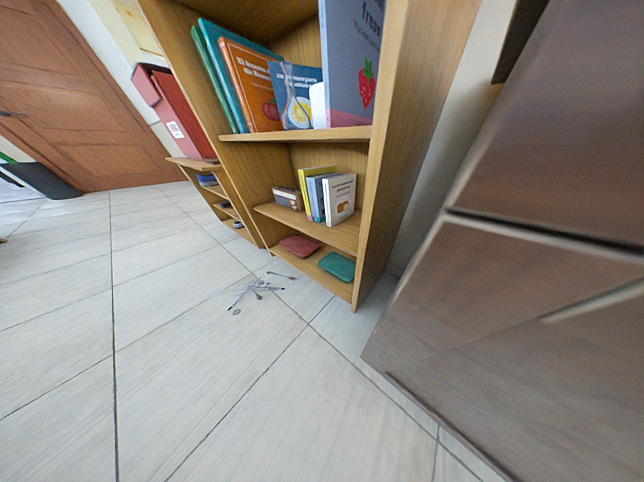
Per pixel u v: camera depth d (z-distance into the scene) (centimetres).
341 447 30.2
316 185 39.8
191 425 32.4
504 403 12.4
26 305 56.0
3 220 116.3
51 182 151.7
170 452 29.6
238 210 63.1
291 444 30.5
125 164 193.1
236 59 32.0
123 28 110.1
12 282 65.1
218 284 64.9
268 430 31.9
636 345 5.0
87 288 62.7
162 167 217.9
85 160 171.6
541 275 5.4
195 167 50.1
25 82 135.0
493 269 6.3
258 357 42.8
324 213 48.1
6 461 28.6
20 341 45.8
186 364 41.3
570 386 8.0
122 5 152.9
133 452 29.5
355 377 39.3
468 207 5.6
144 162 204.0
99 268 72.7
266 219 68.2
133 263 75.9
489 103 26.9
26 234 98.9
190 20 32.4
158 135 196.8
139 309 54.9
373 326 50.4
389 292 62.1
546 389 9.0
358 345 45.6
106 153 179.8
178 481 27.0
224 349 44.4
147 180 212.2
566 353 7.1
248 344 45.6
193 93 36.9
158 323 50.7
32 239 93.9
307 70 35.7
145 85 50.9
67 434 31.3
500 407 13.1
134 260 77.8
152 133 198.4
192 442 30.6
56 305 56.1
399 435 31.5
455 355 12.7
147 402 35.2
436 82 21.1
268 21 35.1
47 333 47.8
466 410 17.8
